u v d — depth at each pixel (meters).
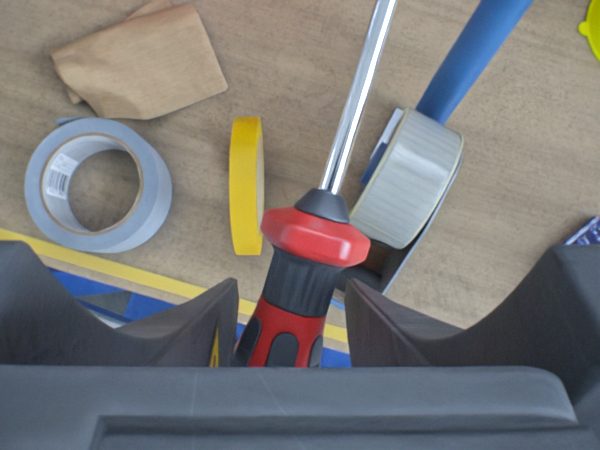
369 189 0.337
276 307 0.137
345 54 0.458
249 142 0.340
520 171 0.454
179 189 0.440
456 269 0.443
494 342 0.050
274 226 0.133
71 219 0.423
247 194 0.334
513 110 0.459
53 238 0.387
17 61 0.445
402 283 0.440
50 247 0.430
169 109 0.437
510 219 0.449
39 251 0.429
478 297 0.441
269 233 0.135
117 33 0.419
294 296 0.135
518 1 0.307
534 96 0.462
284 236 0.129
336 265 0.132
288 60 0.455
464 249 0.445
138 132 0.443
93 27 0.451
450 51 0.366
